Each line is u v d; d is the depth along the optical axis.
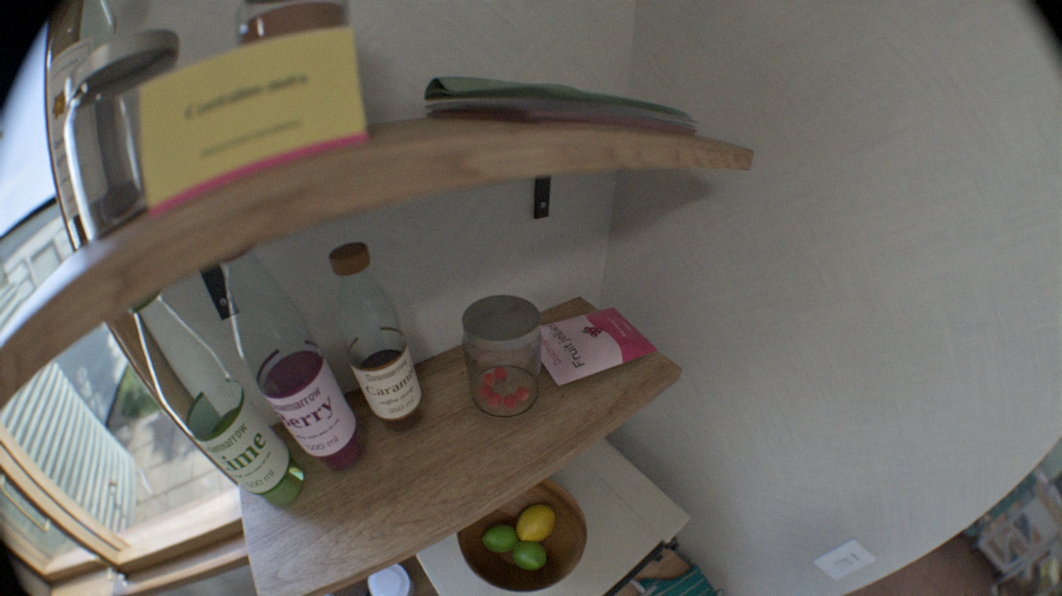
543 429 0.383
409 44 0.234
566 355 0.449
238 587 0.376
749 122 0.312
